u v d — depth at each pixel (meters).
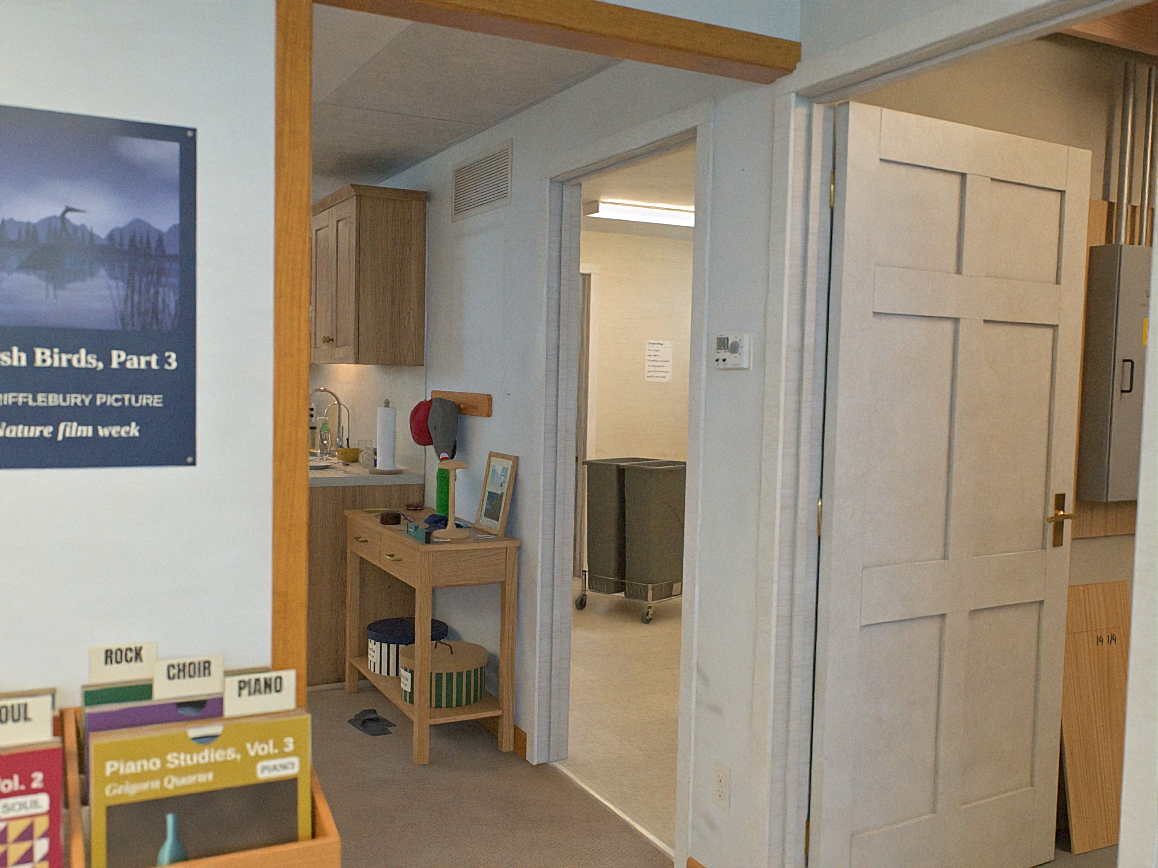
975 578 2.861
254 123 1.943
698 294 2.831
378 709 4.361
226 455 1.959
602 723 4.253
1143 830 1.712
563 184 3.678
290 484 2.003
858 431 2.600
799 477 2.563
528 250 3.822
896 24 2.202
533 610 3.772
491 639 4.153
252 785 1.656
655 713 4.395
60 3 1.789
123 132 1.844
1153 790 1.696
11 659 1.821
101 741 1.558
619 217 5.989
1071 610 3.277
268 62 1.947
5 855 1.499
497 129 4.065
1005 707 2.984
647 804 3.463
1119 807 3.277
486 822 3.296
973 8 2.006
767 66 2.443
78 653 1.868
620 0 2.264
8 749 1.526
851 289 2.557
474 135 4.269
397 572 3.943
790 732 2.601
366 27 2.958
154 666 1.761
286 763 1.679
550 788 3.578
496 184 4.075
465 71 3.370
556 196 3.682
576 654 5.285
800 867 2.660
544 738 3.802
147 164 1.865
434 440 4.389
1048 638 3.041
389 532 3.982
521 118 3.868
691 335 2.862
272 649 2.009
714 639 2.801
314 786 1.743
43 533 1.830
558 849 3.122
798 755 2.633
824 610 2.604
